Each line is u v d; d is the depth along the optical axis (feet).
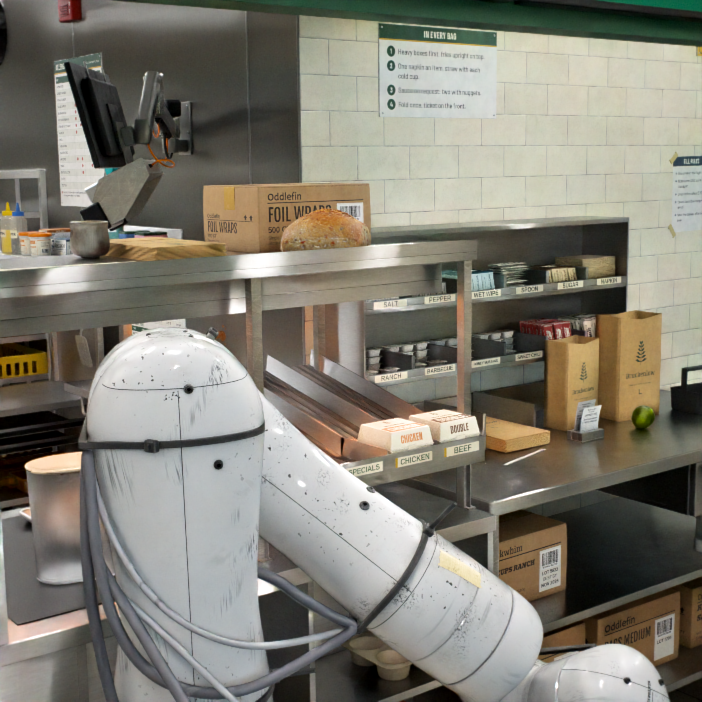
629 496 11.940
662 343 14.406
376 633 2.178
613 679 2.203
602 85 13.199
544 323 12.502
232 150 11.769
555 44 12.668
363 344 10.684
